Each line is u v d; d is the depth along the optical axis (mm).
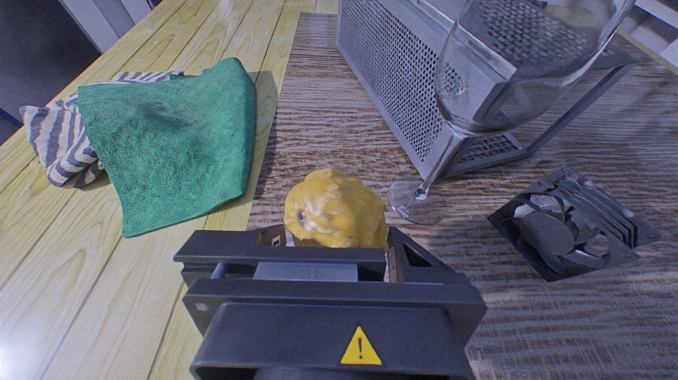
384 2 280
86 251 230
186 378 180
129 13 1264
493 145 327
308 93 384
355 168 300
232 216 257
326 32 506
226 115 306
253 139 309
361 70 384
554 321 211
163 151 257
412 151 295
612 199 190
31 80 1342
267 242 116
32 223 244
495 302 218
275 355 67
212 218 255
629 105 398
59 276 217
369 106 371
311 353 67
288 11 560
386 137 333
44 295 208
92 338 192
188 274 99
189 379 180
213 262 95
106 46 1303
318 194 121
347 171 297
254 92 353
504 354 196
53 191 266
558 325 209
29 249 229
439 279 114
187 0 574
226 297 79
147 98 300
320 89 391
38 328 194
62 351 186
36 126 299
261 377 73
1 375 177
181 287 215
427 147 267
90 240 236
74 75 1560
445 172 281
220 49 451
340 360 65
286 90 386
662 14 649
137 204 254
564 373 190
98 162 255
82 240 236
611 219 180
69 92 363
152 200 257
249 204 266
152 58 425
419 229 256
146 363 184
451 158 264
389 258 146
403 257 126
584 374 190
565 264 220
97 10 1193
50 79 1430
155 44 453
